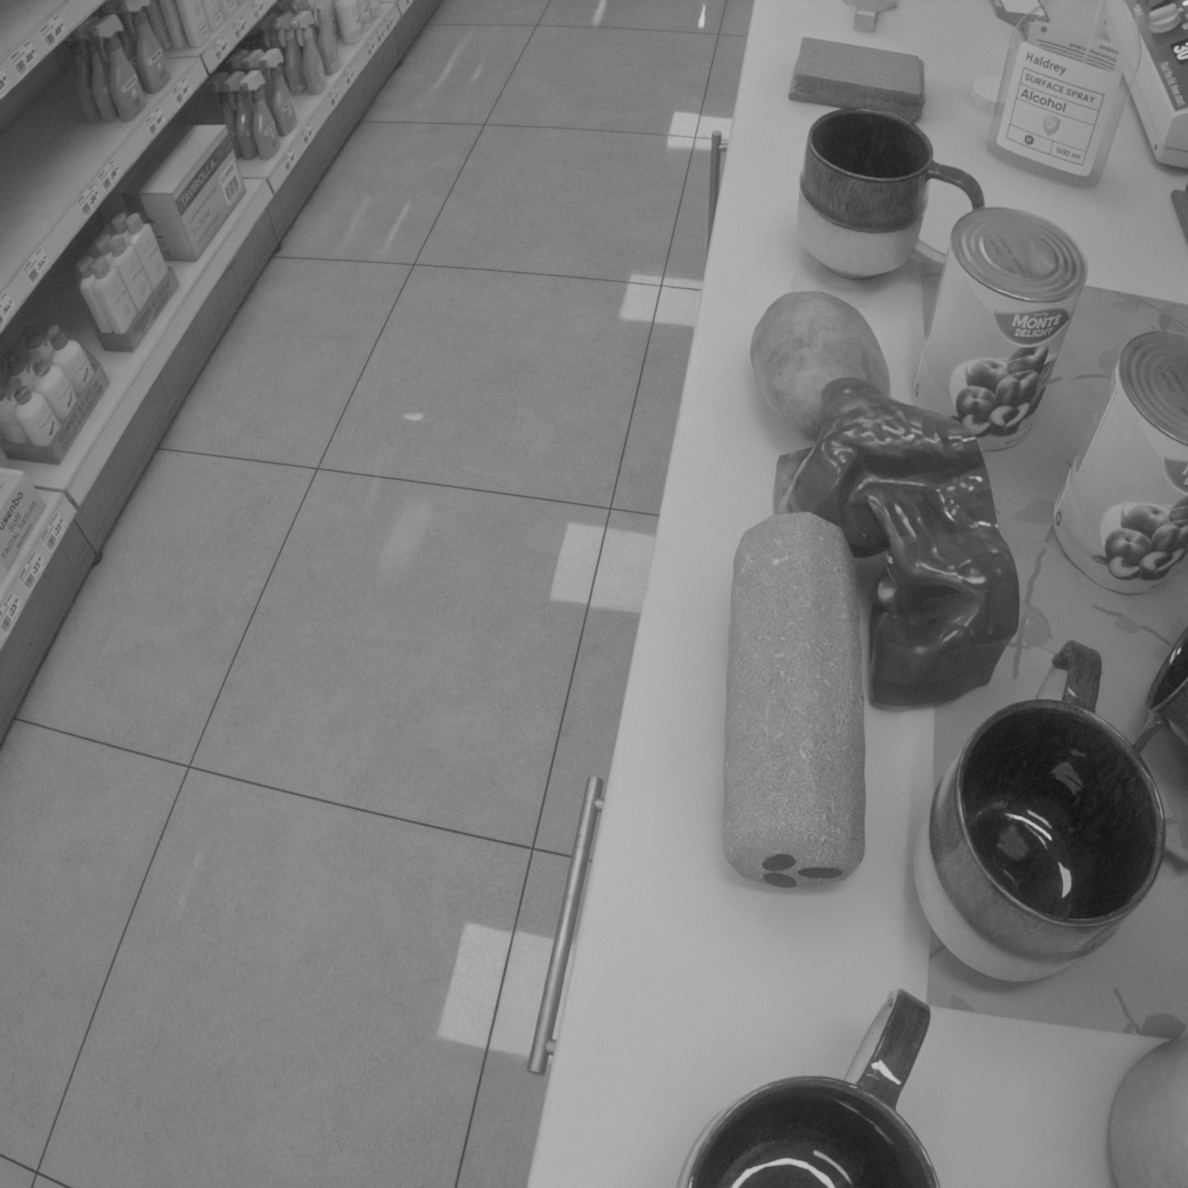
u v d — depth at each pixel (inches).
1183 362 16.04
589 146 93.02
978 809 15.17
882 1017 12.77
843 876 14.55
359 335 78.66
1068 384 21.42
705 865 15.73
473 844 53.46
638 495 66.92
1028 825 14.98
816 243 22.95
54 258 59.53
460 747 56.91
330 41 89.21
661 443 69.54
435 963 49.78
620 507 66.42
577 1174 13.17
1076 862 14.41
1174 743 16.21
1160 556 17.05
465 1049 47.18
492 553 64.87
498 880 52.20
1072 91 23.98
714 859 15.78
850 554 16.90
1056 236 18.26
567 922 19.43
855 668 15.53
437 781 55.76
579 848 20.31
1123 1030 13.58
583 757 56.09
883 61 28.75
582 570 63.62
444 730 57.61
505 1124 45.01
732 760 14.98
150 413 70.81
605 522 65.76
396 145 95.89
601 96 98.83
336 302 81.45
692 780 16.60
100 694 60.41
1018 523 19.22
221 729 58.47
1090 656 13.75
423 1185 43.51
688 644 18.14
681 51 104.06
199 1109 45.75
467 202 88.68
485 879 52.27
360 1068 46.82
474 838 53.66
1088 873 14.15
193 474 71.05
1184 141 25.54
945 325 19.00
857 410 17.23
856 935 14.88
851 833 13.85
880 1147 11.48
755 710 14.97
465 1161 44.09
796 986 14.51
